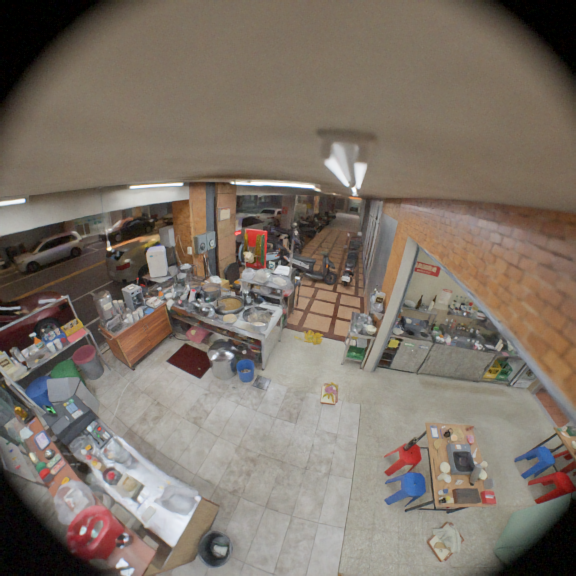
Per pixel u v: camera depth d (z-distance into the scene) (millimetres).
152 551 494
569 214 323
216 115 327
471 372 3026
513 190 411
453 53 91
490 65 85
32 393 1357
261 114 335
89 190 1793
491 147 235
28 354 1439
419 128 280
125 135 348
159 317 3241
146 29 81
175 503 903
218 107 287
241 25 97
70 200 1582
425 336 3264
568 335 305
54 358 2516
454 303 3076
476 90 123
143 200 2751
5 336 1862
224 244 5586
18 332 2110
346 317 5095
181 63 140
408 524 1233
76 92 130
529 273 496
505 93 107
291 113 325
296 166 1200
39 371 2141
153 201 2965
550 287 394
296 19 92
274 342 3697
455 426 1709
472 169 400
